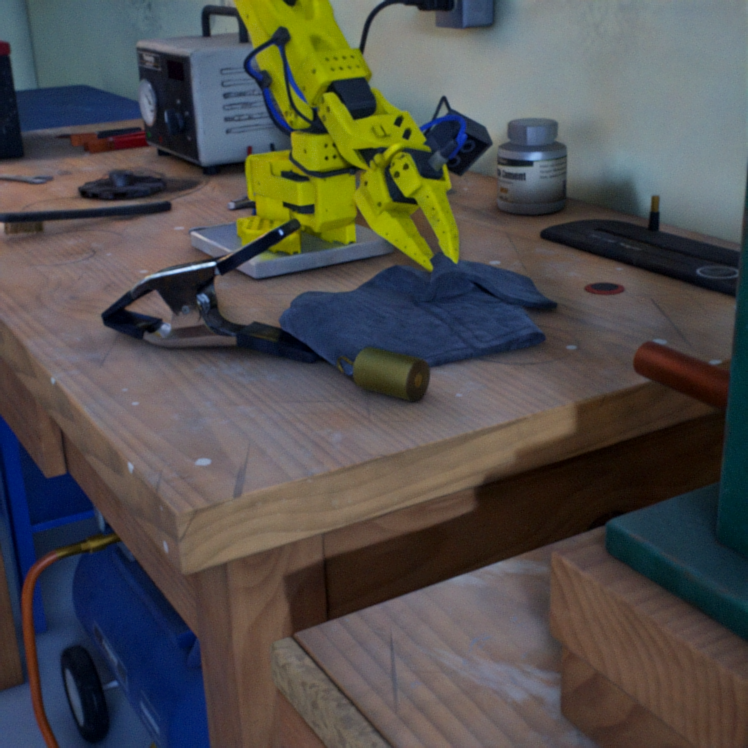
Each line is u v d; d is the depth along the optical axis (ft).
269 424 2.267
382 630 1.705
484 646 1.659
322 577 2.294
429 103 4.742
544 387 2.402
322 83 2.967
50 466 3.281
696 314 2.811
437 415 2.282
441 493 2.212
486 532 2.512
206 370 2.558
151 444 2.196
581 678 1.447
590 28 3.807
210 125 4.525
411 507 2.383
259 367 2.565
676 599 1.307
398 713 1.524
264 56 3.123
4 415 3.674
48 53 9.624
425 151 2.903
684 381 1.540
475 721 1.504
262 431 2.236
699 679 1.223
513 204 3.814
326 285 3.140
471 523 2.481
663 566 1.313
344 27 5.223
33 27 9.866
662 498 2.774
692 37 3.429
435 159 2.861
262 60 3.130
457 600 1.774
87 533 7.977
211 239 3.428
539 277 3.146
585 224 3.615
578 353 2.584
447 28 4.520
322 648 1.667
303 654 1.657
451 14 4.225
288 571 2.247
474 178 4.399
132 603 5.247
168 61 4.608
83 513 6.762
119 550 5.393
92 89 8.093
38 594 6.760
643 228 3.546
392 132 2.951
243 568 2.191
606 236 3.419
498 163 3.835
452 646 1.662
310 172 3.111
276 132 4.676
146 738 5.920
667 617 1.274
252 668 2.273
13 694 6.301
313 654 1.656
